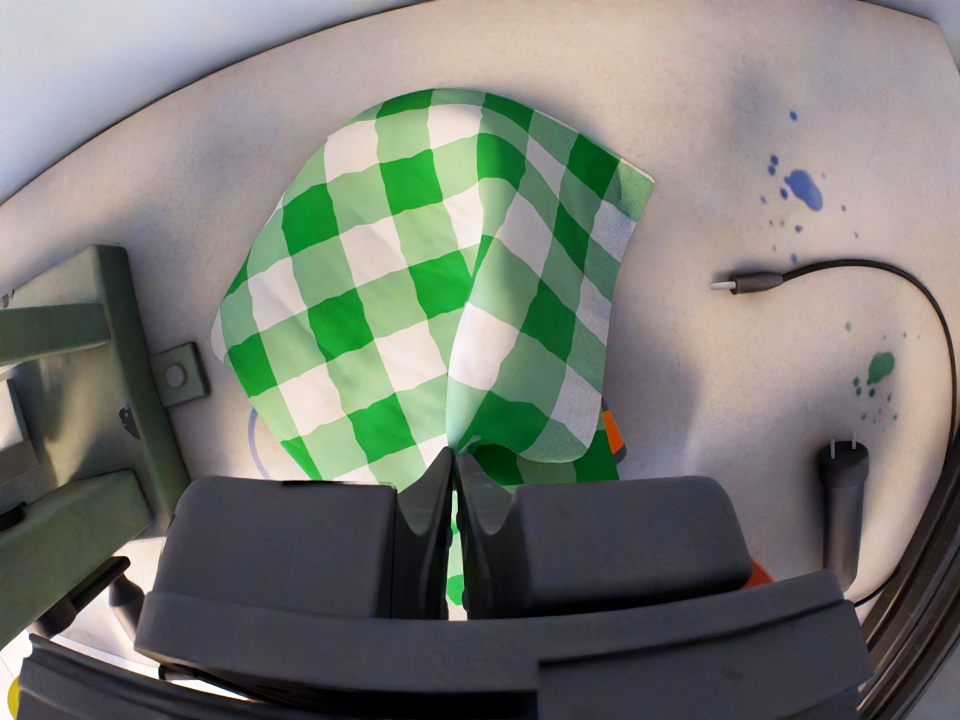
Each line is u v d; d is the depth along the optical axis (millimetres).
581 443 152
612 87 198
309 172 177
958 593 241
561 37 193
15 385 180
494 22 192
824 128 201
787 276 206
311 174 176
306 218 177
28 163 180
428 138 179
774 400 222
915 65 192
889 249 212
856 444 212
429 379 190
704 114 200
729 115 200
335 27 190
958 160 203
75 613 133
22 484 188
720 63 196
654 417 221
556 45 194
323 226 179
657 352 217
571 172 196
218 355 201
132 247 202
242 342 184
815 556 239
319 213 178
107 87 163
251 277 182
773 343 218
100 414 184
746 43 194
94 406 183
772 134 202
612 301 213
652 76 197
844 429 227
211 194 200
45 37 105
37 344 130
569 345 164
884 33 189
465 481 109
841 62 194
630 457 224
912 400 227
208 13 149
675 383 219
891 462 233
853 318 217
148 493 190
